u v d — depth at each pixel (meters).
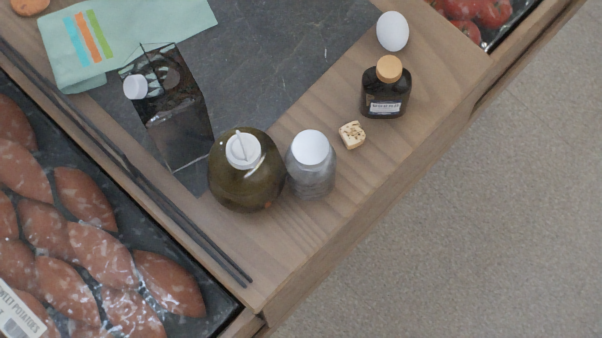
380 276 2.227
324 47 1.346
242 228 1.283
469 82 1.333
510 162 2.294
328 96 1.329
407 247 2.244
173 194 1.296
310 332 2.195
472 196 2.273
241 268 1.270
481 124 2.318
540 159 2.295
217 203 1.292
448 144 1.568
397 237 2.250
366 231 1.538
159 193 1.282
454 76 1.336
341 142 1.312
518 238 2.247
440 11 1.476
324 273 1.504
